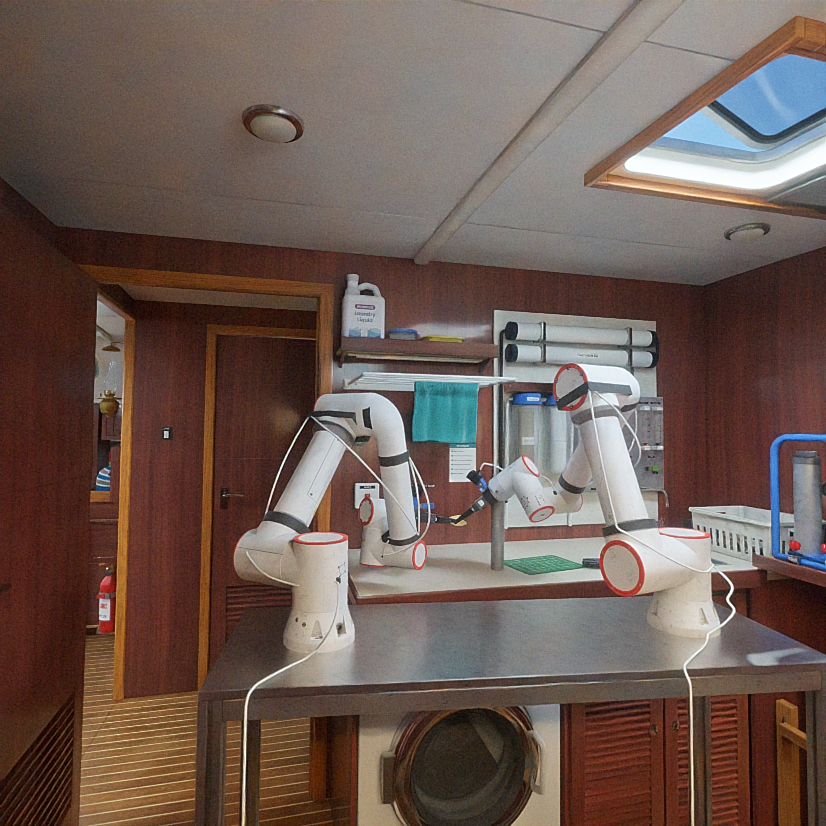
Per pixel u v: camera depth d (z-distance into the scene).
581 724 1.494
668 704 1.566
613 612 1.255
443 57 0.883
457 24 0.805
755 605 1.657
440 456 2.021
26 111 1.077
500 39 0.836
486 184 1.336
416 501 1.545
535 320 2.125
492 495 1.566
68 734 1.573
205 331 2.700
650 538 1.086
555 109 0.996
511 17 0.787
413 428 1.796
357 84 0.964
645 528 1.092
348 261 1.961
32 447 1.308
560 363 2.098
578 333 2.088
